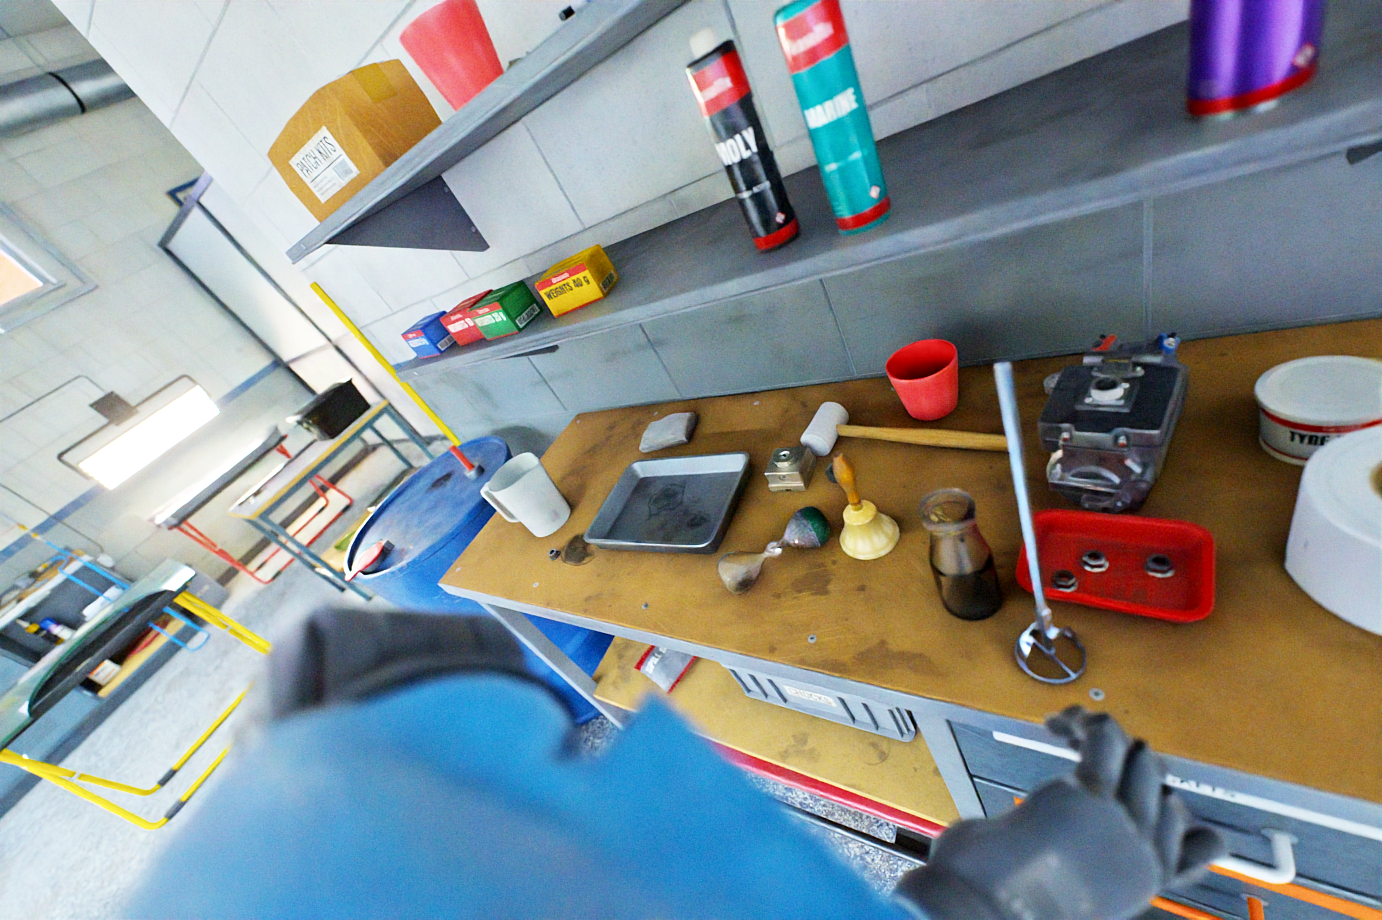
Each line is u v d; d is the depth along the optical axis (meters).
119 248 4.217
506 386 1.668
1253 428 0.630
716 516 0.952
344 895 0.087
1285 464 0.586
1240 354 0.709
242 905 0.094
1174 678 0.496
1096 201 0.422
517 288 0.903
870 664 0.636
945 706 0.573
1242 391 0.670
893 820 1.152
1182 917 0.758
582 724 1.859
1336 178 0.599
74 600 3.970
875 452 0.890
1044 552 0.633
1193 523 0.556
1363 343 0.643
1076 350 0.852
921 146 0.653
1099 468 0.589
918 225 0.498
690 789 0.152
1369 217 0.609
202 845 0.117
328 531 4.456
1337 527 0.435
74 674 2.367
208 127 1.417
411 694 0.172
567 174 1.034
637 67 0.841
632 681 1.490
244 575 4.626
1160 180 0.397
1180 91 0.452
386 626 0.220
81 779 2.481
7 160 3.797
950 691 0.575
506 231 1.209
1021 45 0.636
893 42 0.685
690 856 0.138
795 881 0.125
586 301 0.827
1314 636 0.473
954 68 0.678
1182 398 0.641
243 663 3.413
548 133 0.990
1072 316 0.818
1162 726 0.476
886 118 0.745
